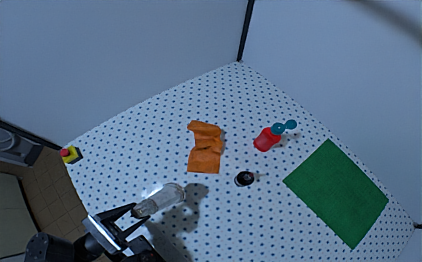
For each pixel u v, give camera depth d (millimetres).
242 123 741
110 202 560
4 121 363
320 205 581
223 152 676
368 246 488
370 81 445
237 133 717
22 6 194
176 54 646
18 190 1146
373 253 470
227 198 593
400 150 473
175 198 425
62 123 556
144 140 686
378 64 388
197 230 535
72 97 502
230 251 502
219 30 650
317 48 526
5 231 729
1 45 222
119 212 306
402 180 514
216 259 486
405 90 360
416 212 493
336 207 575
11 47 244
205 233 531
